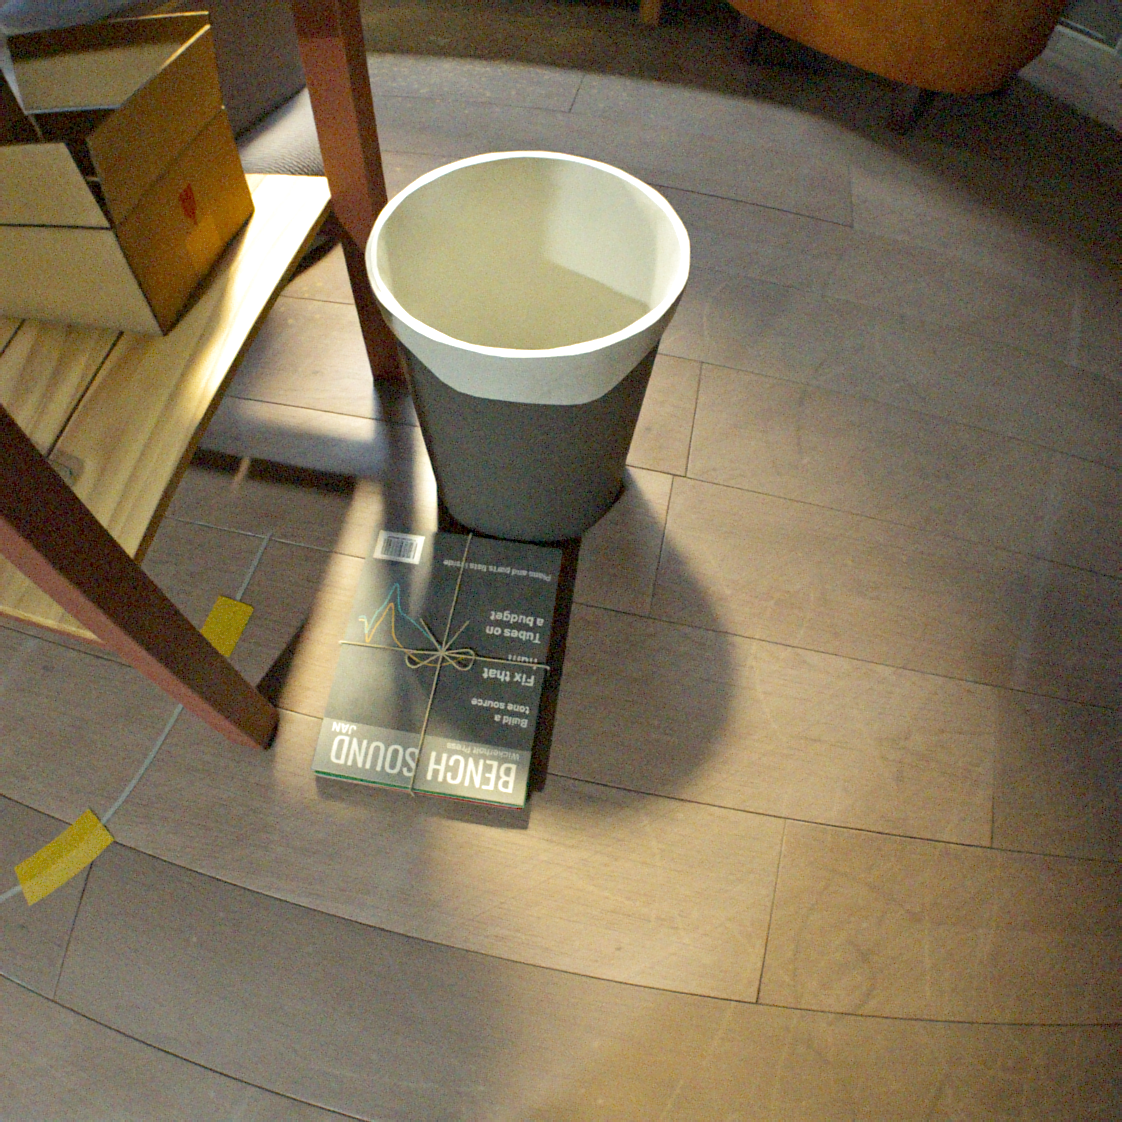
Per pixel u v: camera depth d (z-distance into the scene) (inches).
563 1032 26.52
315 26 22.11
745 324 41.92
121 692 31.93
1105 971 26.74
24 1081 24.10
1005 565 35.55
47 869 28.20
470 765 29.94
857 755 31.38
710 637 33.67
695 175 48.10
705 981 27.38
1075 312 44.30
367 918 28.26
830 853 29.59
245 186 27.94
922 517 36.63
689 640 33.60
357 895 28.64
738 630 33.85
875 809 30.35
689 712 32.18
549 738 31.62
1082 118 57.99
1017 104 57.40
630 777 30.95
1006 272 45.57
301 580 34.52
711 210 46.44
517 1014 26.80
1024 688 32.70
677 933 28.22
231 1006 26.43
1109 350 42.92
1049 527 36.62
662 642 33.54
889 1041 26.08
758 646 33.52
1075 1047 25.32
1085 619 34.30
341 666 31.59
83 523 16.68
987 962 27.33
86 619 19.07
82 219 21.05
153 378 25.25
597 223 28.81
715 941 28.07
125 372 25.39
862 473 37.67
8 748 30.51
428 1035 26.34
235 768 30.69
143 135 20.71
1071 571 35.49
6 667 32.20
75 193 19.90
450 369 23.94
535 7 59.95
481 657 31.90
